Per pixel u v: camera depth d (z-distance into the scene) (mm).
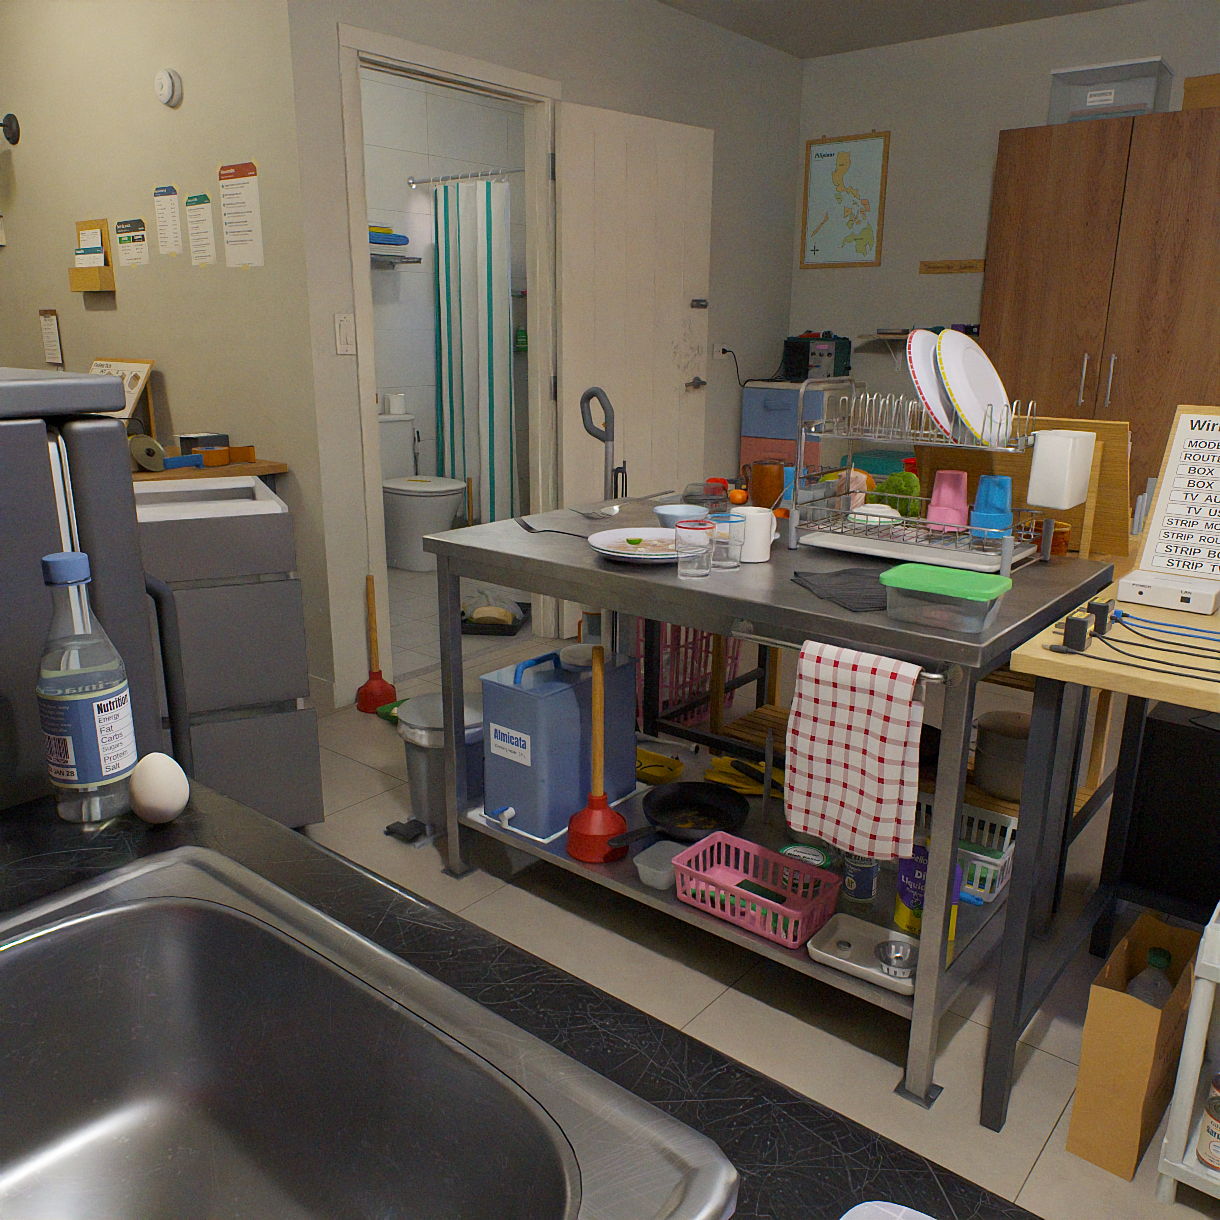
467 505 5566
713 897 1958
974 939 1877
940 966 1642
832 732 1600
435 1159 564
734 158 4592
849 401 4877
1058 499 1780
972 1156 1592
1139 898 2026
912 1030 1688
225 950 672
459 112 5596
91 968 668
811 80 4873
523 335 6166
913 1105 1695
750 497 2637
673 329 4212
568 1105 507
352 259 3146
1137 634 1494
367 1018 589
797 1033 1866
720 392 4837
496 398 5345
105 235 3724
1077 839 2582
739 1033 1865
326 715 3361
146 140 3438
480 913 2238
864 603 1662
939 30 4384
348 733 3215
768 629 1709
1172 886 2068
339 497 3279
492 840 2555
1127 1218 1483
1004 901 2006
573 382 3912
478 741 2522
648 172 3950
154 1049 693
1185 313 3613
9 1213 617
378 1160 600
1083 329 3831
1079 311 3826
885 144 4698
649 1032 564
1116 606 1668
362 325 3216
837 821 1618
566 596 1987
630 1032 564
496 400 5347
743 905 1917
